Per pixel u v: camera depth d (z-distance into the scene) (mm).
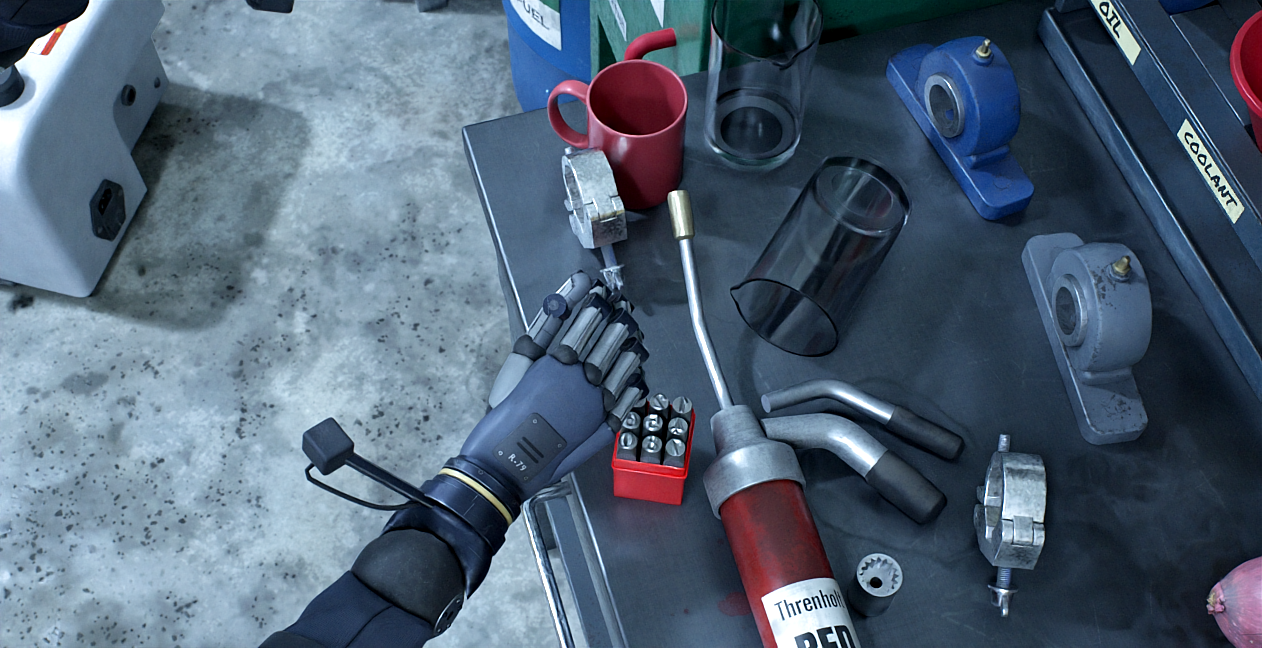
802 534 960
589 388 916
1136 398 1064
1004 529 940
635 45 1356
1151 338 1115
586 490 1044
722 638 987
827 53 1263
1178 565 1018
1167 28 1128
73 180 2030
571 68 2094
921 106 1208
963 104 1140
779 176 1193
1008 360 1103
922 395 1087
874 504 1040
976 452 1062
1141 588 1008
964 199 1182
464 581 893
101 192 2103
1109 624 995
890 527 1031
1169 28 1128
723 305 1127
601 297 939
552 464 922
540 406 907
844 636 927
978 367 1100
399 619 844
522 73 2239
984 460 1059
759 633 959
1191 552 1023
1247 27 1021
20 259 2090
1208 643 988
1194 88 1097
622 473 1004
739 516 973
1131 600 1004
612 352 935
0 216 1987
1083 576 1013
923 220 1171
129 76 2234
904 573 1013
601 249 1153
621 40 1603
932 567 1015
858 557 1019
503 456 908
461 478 895
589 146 1143
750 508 969
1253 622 936
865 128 1220
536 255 1150
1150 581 1011
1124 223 1171
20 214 1966
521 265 1145
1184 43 1120
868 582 981
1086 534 1029
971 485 1048
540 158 1200
